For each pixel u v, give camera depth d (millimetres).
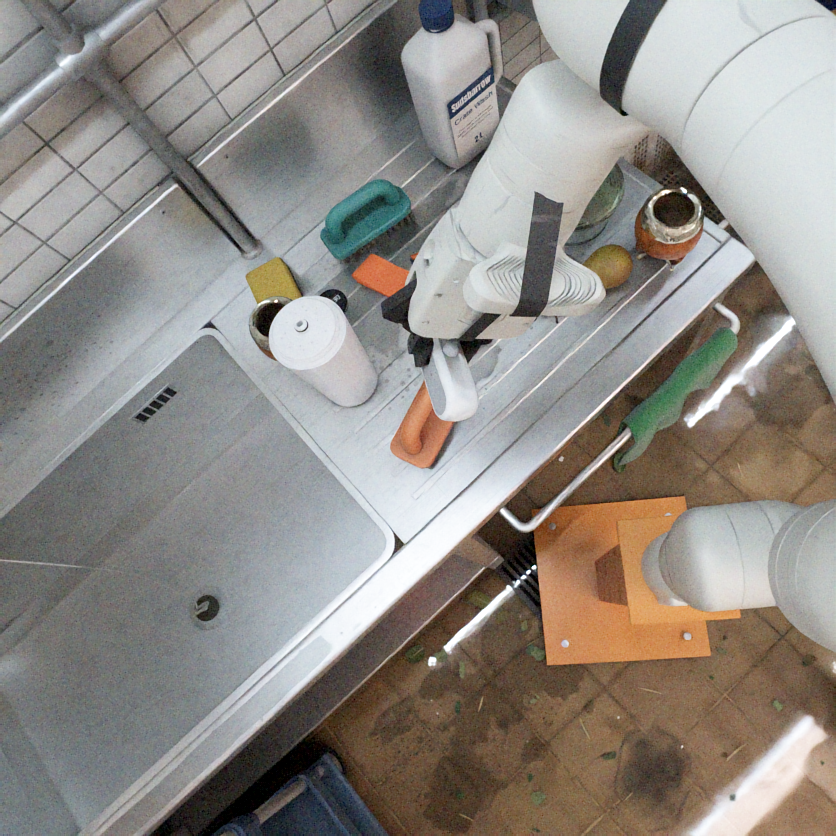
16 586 1131
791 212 194
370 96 984
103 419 1000
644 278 903
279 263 977
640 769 1448
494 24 874
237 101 853
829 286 184
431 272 435
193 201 896
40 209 767
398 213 961
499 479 856
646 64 237
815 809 1359
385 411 919
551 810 1457
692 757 1436
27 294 838
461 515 851
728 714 1448
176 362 1018
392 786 1535
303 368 749
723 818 1388
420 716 1572
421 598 1438
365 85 960
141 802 814
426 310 459
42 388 944
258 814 1101
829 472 1562
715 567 505
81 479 1054
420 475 882
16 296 828
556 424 863
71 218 805
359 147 1050
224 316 1018
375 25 891
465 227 403
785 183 195
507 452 865
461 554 1011
